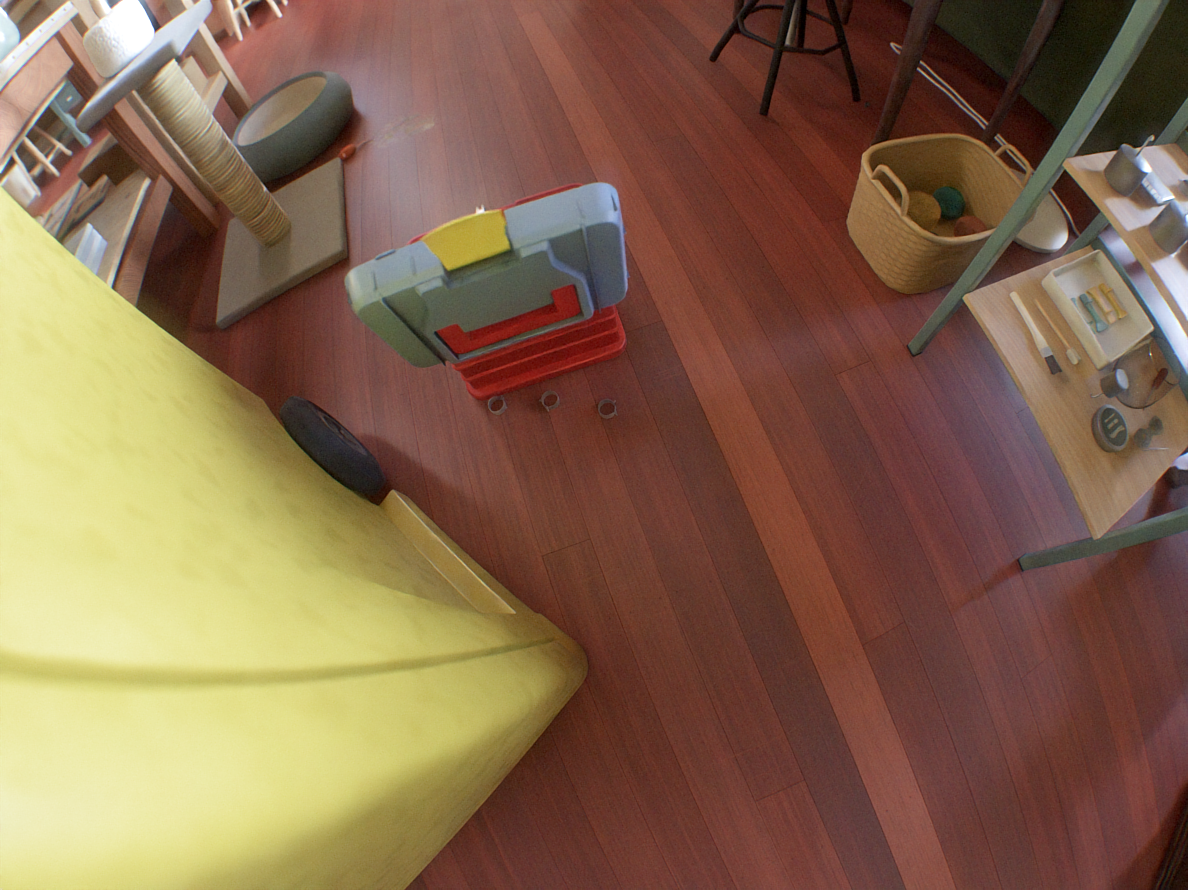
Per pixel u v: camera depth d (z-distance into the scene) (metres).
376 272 0.412
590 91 1.140
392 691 0.197
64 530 0.094
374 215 0.992
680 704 0.610
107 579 0.091
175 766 0.064
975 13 0.975
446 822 0.345
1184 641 0.553
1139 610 0.598
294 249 0.930
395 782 0.150
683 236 0.927
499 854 0.509
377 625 0.251
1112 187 0.370
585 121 1.086
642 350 0.830
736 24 1.043
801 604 0.662
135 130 0.667
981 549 0.676
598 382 0.809
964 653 0.613
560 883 0.491
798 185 0.983
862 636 0.637
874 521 0.705
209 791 0.068
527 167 1.024
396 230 0.967
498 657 0.361
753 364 0.816
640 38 1.257
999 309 0.621
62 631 0.060
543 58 1.228
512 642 0.432
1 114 0.263
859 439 0.759
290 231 0.956
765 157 1.019
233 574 0.189
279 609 0.178
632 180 0.994
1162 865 0.342
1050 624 0.614
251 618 0.153
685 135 1.053
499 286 0.457
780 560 0.689
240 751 0.089
